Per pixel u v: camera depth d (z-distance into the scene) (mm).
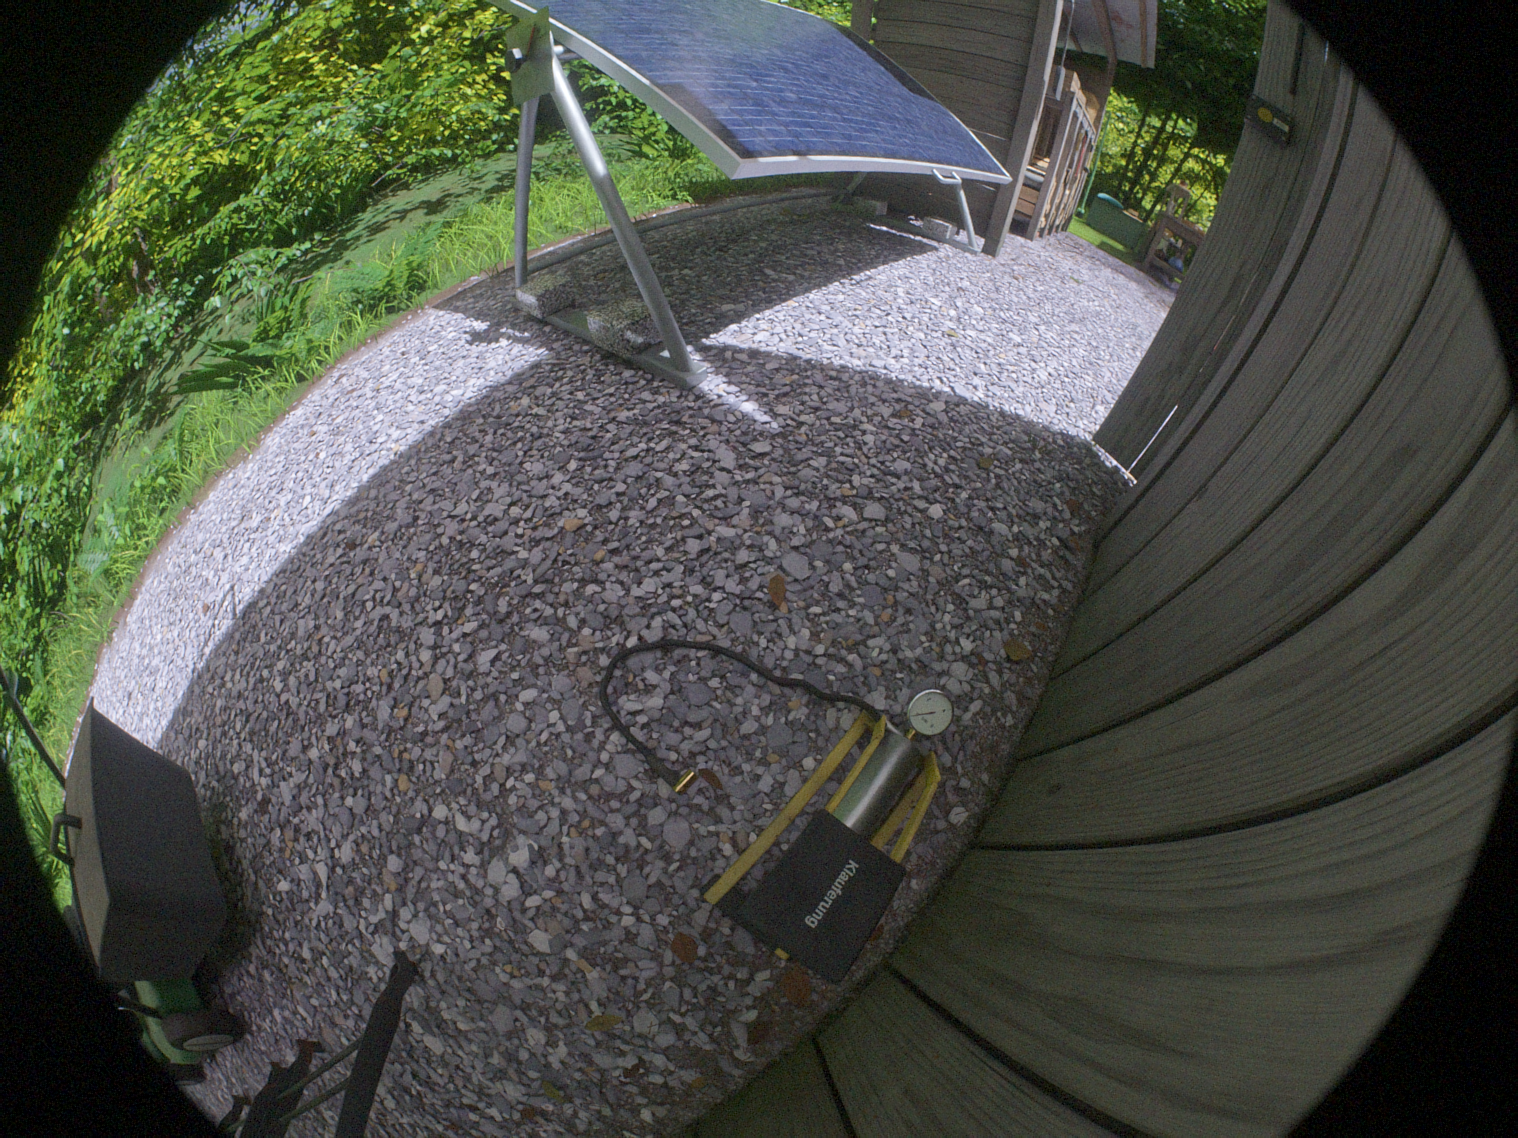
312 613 536
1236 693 165
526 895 383
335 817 373
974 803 460
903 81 959
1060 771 338
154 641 421
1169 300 2221
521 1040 264
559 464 726
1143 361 617
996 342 1067
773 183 2227
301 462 764
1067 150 1632
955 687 532
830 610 601
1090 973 126
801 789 448
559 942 344
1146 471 547
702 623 572
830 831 292
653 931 370
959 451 779
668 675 536
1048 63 705
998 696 533
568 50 391
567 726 499
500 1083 213
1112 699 329
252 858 282
